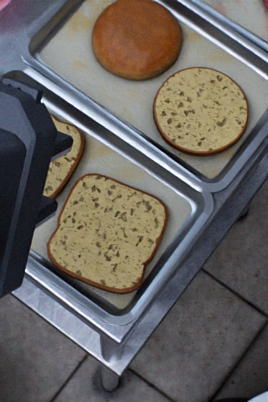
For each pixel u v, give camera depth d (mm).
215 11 954
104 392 1684
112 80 943
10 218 436
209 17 951
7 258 445
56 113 929
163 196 903
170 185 906
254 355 1717
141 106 934
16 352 1703
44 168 446
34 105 435
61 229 875
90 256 867
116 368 1285
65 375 1692
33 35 937
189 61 953
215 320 1737
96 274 861
